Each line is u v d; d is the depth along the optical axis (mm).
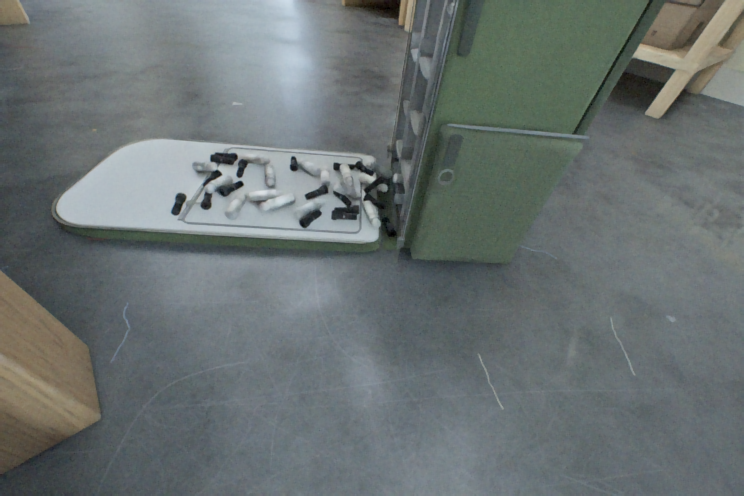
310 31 1011
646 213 426
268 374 222
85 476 173
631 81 958
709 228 414
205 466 181
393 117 575
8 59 591
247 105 549
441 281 301
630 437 216
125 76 588
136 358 221
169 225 299
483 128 208
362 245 310
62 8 905
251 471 182
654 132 656
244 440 193
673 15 691
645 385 245
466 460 197
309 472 184
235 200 317
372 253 319
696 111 797
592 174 492
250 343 237
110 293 256
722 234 407
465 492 185
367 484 183
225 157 379
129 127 453
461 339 258
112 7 976
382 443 199
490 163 224
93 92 525
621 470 201
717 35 608
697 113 786
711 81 910
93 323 236
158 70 627
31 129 423
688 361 265
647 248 370
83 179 336
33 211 314
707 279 341
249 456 187
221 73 651
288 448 192
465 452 200
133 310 247
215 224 304
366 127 533
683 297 318
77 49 668
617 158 544
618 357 261
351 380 225
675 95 684
